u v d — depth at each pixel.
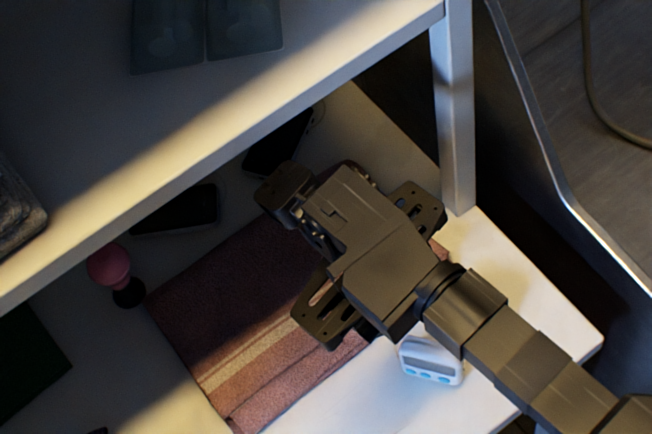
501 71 0.974
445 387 0.984
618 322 1.085
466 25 0.823
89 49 0.807
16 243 0.704
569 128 1.510
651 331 1.019
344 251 0.648
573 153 1.484
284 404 0.982
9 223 0.675
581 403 0.550
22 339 1.074
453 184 1.030
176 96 0.763
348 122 1.183
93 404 1.033
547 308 1.013
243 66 0.769
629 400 0.540
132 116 0.759
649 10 1.615
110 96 0.774
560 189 1.025
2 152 0.756
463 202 1.068
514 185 1.122
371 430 0.972
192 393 1.023
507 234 1.237
